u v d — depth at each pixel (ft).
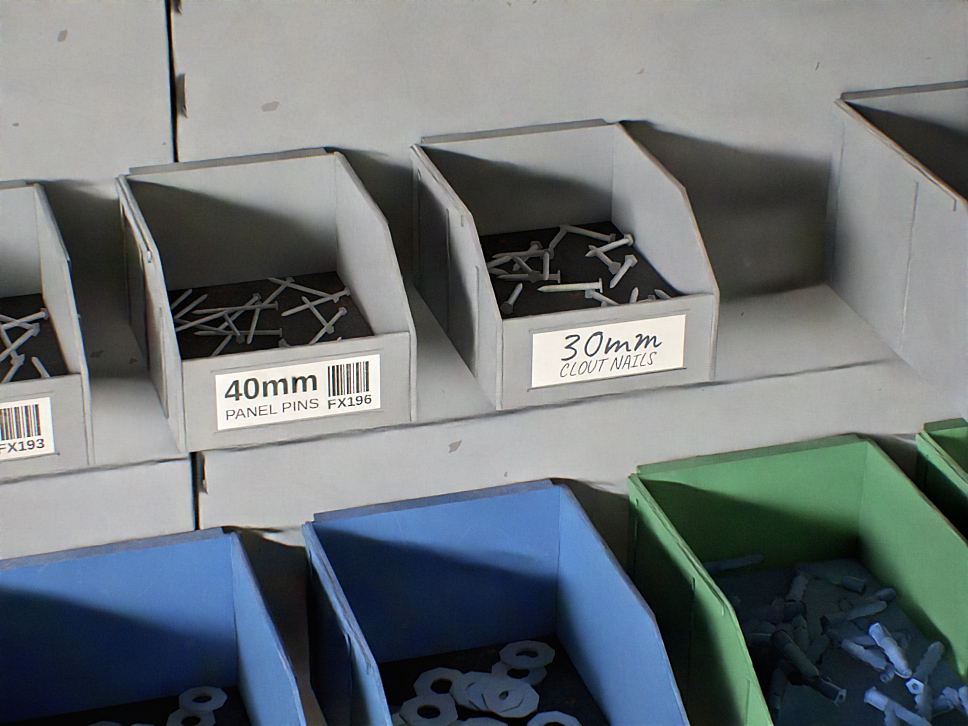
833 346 4.086
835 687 3.783
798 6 3.768
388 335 3.260
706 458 4.080
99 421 3.721
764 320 3.975
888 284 3.719
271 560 3.891
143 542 3.812
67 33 3.424
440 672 3.985
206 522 3.863
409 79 3.581
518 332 3.318
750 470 4.093
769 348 4.047
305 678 4.062
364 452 3.852
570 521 3.959
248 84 3.505
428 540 3.955
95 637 3.842
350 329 3.487
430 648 4.057
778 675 3.854
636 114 3.766
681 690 3.916
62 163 3.511
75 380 3.143
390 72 3.566
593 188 3.750
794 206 3.891
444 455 3.902
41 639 3.813
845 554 4.243
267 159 3.565
